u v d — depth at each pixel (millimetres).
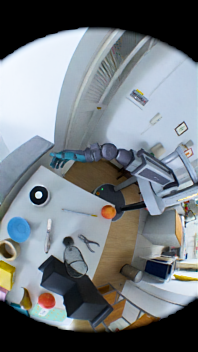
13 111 211
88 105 391
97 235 340
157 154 942
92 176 1412
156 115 672
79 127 555
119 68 190
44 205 283
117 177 1671
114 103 770
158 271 514
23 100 166
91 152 235
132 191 1789
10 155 230
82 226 331
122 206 1085
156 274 494
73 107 309
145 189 489
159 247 1400
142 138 1066
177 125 626
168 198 443
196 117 348
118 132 1138
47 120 273
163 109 572
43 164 418
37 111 231
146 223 1503
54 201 323
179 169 1133
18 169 238
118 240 1059
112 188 1171
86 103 351
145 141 1084
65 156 256
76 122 447
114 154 266
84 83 191
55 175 380
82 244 286
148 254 1142
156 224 1247
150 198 454
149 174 316
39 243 203
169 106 494
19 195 244
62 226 289
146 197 482
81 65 92
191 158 834
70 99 238
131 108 756
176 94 310
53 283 85
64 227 291
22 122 288
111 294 331
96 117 755
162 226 1084
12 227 163
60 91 158
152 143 1055
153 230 1185
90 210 389
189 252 833
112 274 688
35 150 316
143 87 453
